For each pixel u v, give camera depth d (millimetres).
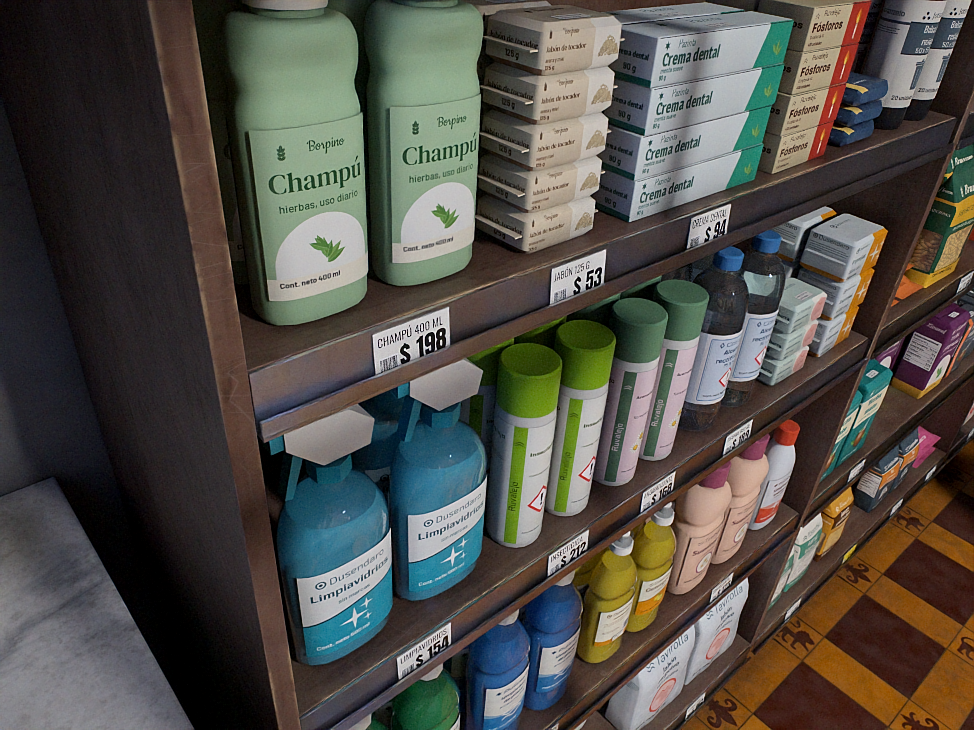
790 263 1088
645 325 734
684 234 655
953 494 2194
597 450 834
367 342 464
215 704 798
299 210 417
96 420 766
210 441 448
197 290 370
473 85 462
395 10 414
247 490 447
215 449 445
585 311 782
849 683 1655
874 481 1895
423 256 496
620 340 751
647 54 555
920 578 1919
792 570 1671
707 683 1504
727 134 662
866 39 898
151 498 673
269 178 401
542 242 561
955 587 1901
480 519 699
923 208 1046
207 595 622
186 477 532
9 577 654
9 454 722
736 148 682
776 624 1655
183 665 893
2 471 726
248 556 473
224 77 385
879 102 844
